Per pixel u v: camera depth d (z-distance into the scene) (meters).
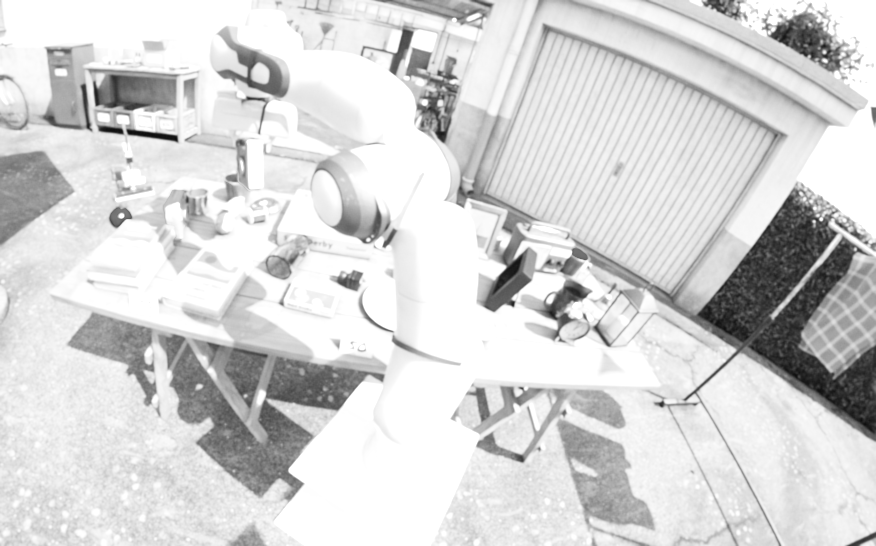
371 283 0.985
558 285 1.258
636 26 2.303
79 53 2.389
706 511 1.244
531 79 3.156
